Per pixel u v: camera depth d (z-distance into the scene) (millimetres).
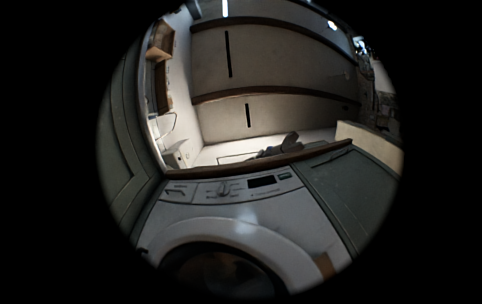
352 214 107
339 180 241
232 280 118
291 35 1371
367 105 1928
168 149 908
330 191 211
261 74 1915
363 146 880
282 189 274
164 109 797
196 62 1532
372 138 663
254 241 117
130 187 132
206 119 2191
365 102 2000
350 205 138
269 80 1998
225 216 206
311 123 2620
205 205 240
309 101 2319
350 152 368
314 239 108
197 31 1028
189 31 882
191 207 224
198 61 1532
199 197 266
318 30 1090
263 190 284
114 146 89
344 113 2634
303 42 1469
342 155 367
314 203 197
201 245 144
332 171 294
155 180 286
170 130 1065
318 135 2171
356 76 1868
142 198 174
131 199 117
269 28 1267
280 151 548
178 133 1273
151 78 539
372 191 116
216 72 1756
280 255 83
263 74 1920
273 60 1768
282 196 250
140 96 187
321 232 115
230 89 1801
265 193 271
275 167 396
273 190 277
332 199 184
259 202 243
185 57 1184
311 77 2007
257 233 135
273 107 2297
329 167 321
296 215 182
